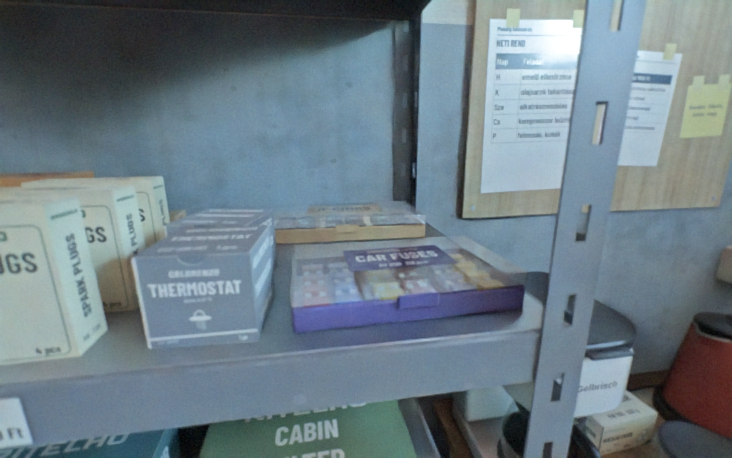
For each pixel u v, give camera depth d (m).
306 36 0.533
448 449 0.791
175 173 0.552
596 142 0.644
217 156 0.556
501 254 0.685
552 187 0.652
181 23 0.503
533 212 0.660
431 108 0.591
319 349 0.208
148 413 0.193
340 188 0.600
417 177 0.580
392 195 0.619
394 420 0.439
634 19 0.179
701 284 0.789
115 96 0.512
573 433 0.470
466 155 0.611
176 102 0.527
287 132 0.564
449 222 0.650
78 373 0.188
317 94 0.556
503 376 0.228
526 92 0.598
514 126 0.610
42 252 0.186
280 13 0.510
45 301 0.192
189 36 0.508
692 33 0.621
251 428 0.429
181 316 0.207
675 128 0.664
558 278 0.212
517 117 0.607
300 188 0.589
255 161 0.567
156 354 0.204
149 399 0.191
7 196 0.228
